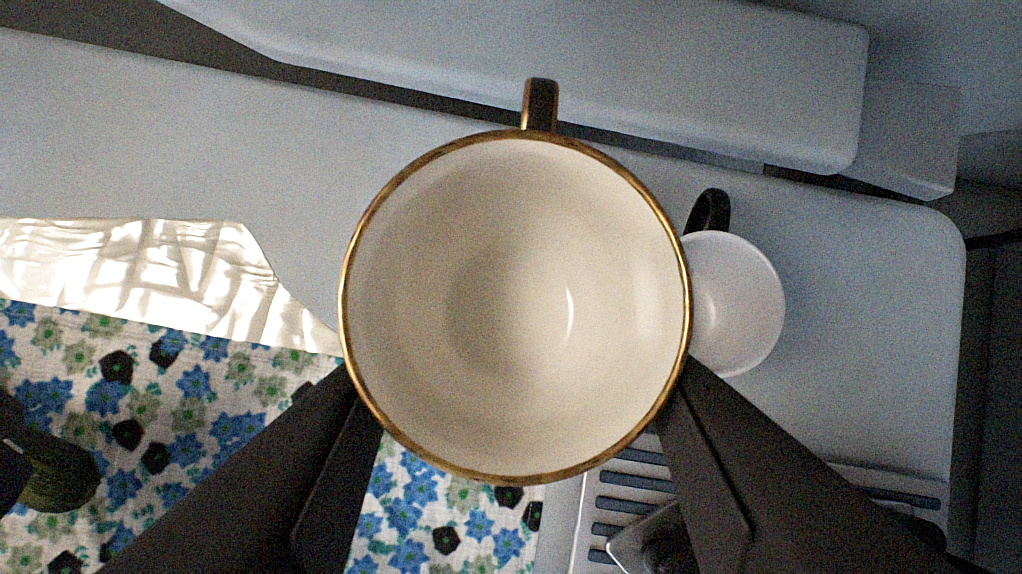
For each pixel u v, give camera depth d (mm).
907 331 486
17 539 415
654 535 412
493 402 152
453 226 151
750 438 101
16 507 417
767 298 402
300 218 456
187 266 445
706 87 393
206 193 453
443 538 438
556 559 444
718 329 459
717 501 94
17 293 434
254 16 374
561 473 114
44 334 431
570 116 397
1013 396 621
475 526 441
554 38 388
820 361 477
